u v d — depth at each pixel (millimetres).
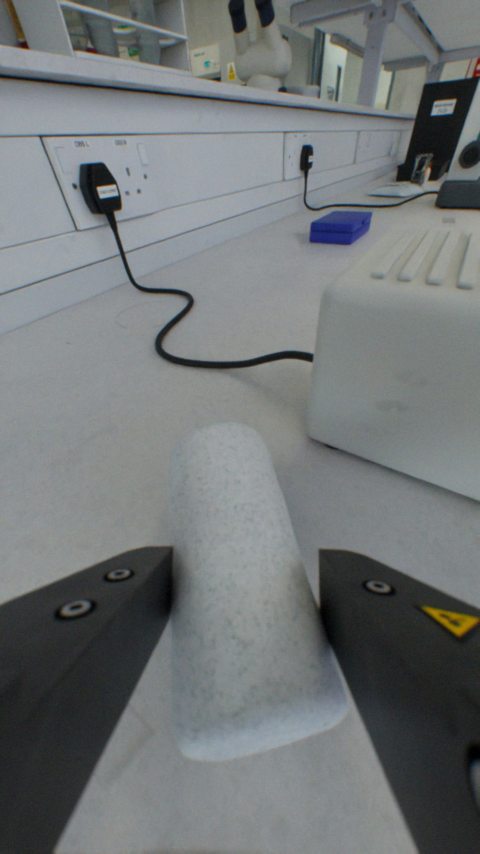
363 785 92
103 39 371
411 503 161
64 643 51
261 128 610
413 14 1333
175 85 396
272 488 121
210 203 559
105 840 87
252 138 599
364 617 63
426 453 147
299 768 95
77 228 378
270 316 346
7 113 290
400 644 52
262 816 88
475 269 118
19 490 181
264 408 226
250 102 570
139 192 427
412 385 129
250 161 617
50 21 293
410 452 152
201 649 80
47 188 339
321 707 72
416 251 140
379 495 165
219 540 98
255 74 807
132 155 398
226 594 86
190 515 109
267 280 439
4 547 155
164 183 464
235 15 716
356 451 172
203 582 91
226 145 546
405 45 1605
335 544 147
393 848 83
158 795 92
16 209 322
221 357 284
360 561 93
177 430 213
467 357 111
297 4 1034
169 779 94
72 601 66
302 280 431
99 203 364
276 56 764
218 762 97
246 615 82
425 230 614
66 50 302
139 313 374
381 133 1266
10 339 338
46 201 342
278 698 69
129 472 187
